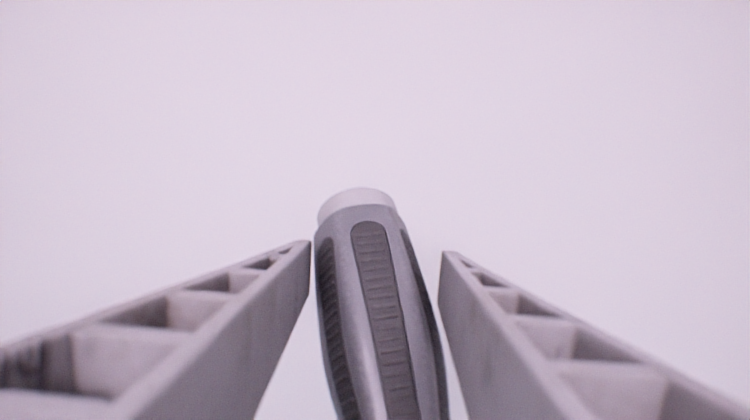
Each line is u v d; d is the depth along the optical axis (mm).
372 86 133
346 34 125
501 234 162
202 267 187
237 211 167
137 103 143
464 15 119
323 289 109
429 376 93
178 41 130
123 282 198
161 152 154
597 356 60
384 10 120
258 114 142
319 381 232
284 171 154
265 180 157
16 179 167
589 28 118
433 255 172
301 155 150
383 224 112
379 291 101
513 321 64
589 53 122
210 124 146
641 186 145
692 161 138
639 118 131
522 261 169
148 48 132
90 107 145
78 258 191
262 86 136
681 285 170
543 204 153
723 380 203
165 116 145
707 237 155
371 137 143
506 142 140
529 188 150
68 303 212
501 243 165
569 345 65
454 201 155
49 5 126
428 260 173
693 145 135
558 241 162
